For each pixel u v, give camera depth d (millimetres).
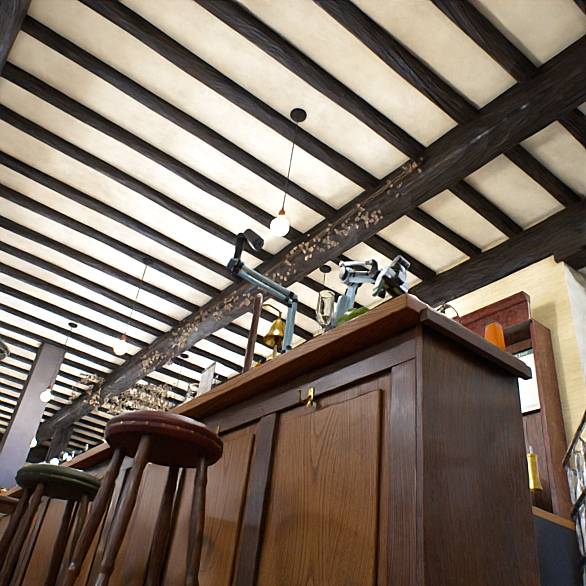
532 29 2867
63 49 3247
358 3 2862
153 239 4671
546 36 2888
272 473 1808
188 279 5096
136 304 5605
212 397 2158
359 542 1374
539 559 2617
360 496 1436
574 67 2817
